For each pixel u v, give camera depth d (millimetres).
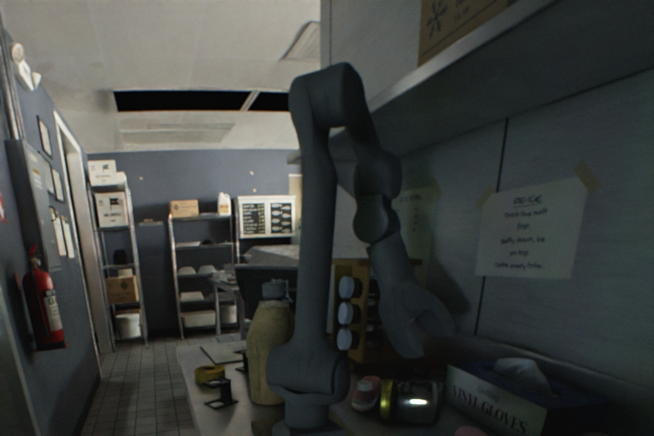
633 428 533
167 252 5443
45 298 1864
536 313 694
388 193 627
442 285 935
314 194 483
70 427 2584
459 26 473
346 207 1333
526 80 503
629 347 544
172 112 3534
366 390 720
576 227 588
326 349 542
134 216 5159
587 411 540
